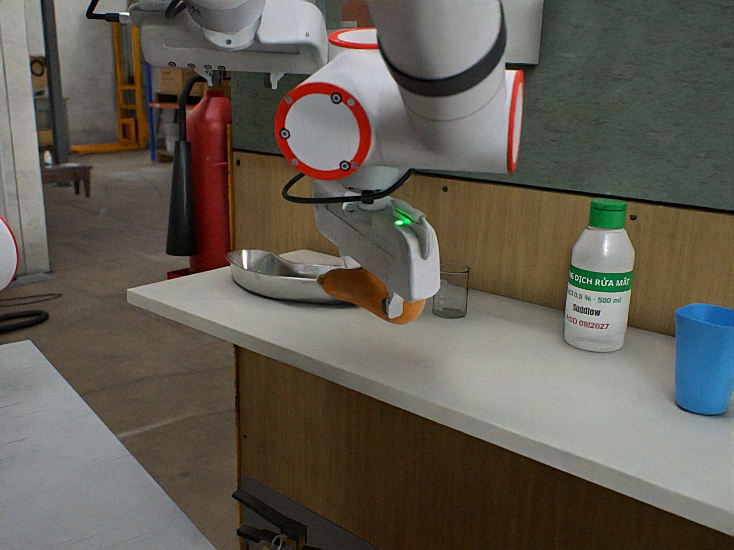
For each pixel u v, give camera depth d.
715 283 0.904
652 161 0.926
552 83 0.994
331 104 0.554
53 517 0.623
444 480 1.260
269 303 1.048
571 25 0.961
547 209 1.035
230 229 1.507
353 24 1.064
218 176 1.492
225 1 0.669
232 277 1.177
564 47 0.973
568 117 0.988
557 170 1.013
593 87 0.958
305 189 1.348
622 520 1.050
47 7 7.128
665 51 0.891
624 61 0.925
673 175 0.913
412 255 0.681
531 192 1.046
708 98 0.869
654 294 0.957
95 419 0.798
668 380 0.810
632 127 0.935
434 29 0.400
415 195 1.184
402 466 1.320
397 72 0.458
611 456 0.644
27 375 0.908
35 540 0.592
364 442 1.373
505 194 1.074
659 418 0.718
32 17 10.165
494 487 1.191
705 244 0.903
